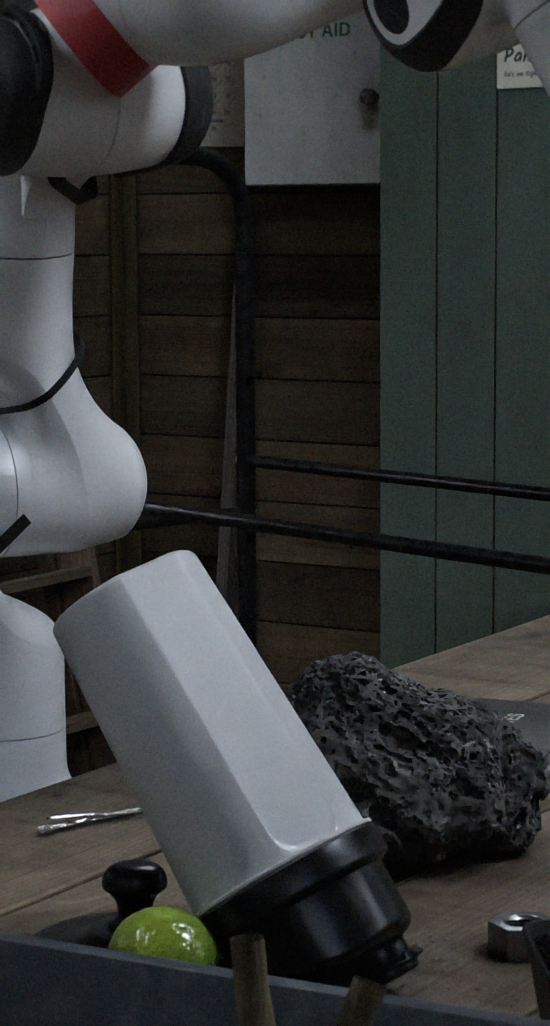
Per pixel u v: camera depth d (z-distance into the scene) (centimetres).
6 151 162.2
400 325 384.3
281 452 446.3
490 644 196.7
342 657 129.6
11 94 160.2
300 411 443.1
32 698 182.0
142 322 459.8
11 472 179.3
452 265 378.1
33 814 141.0
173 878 127.2
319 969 107.7
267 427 447.4
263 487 449.3
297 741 107.4
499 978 110.0
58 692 184.5
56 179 170.9
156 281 457.1
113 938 104.5
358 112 414.3
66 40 157.8
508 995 107.5
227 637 108.3
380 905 105.4
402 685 128.0
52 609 418.6
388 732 127.4
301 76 419.6
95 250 453.3
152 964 96.6
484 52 138.0
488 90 371.3
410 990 108.3
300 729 108.3
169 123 169.3
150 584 108.1
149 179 455.3
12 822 139.1
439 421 382.6
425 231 380.0
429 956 113.3
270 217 441.8
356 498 438.8
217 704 106.6
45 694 182.9
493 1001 106.7
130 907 112.4
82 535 183.9
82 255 452.5
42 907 122.0
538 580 376.5
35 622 182.7
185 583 108.8
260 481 449.5
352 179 416.5
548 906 121.5
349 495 439.5
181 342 455.5
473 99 372.8
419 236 380.7
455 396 380.5
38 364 177.1
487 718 128.6
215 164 348.8
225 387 451.4
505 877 126.9
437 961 112.6
